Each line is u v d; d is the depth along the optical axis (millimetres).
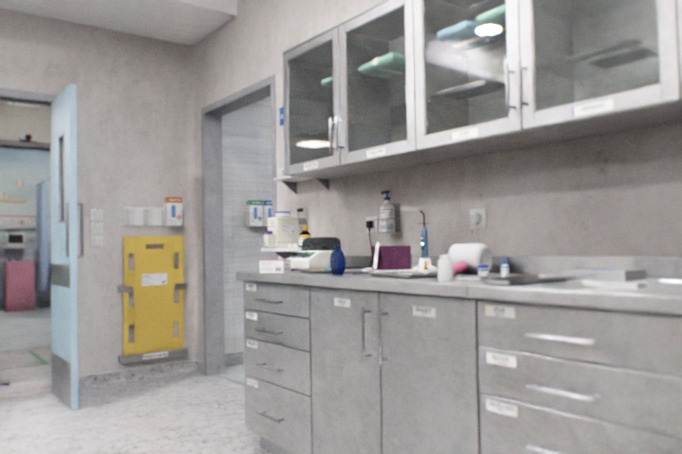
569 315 1531
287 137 3111
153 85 4701
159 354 4601
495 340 1720
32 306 9897
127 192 4547
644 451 1375
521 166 2337
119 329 4476
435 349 1910
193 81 4881
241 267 5127
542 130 1968
